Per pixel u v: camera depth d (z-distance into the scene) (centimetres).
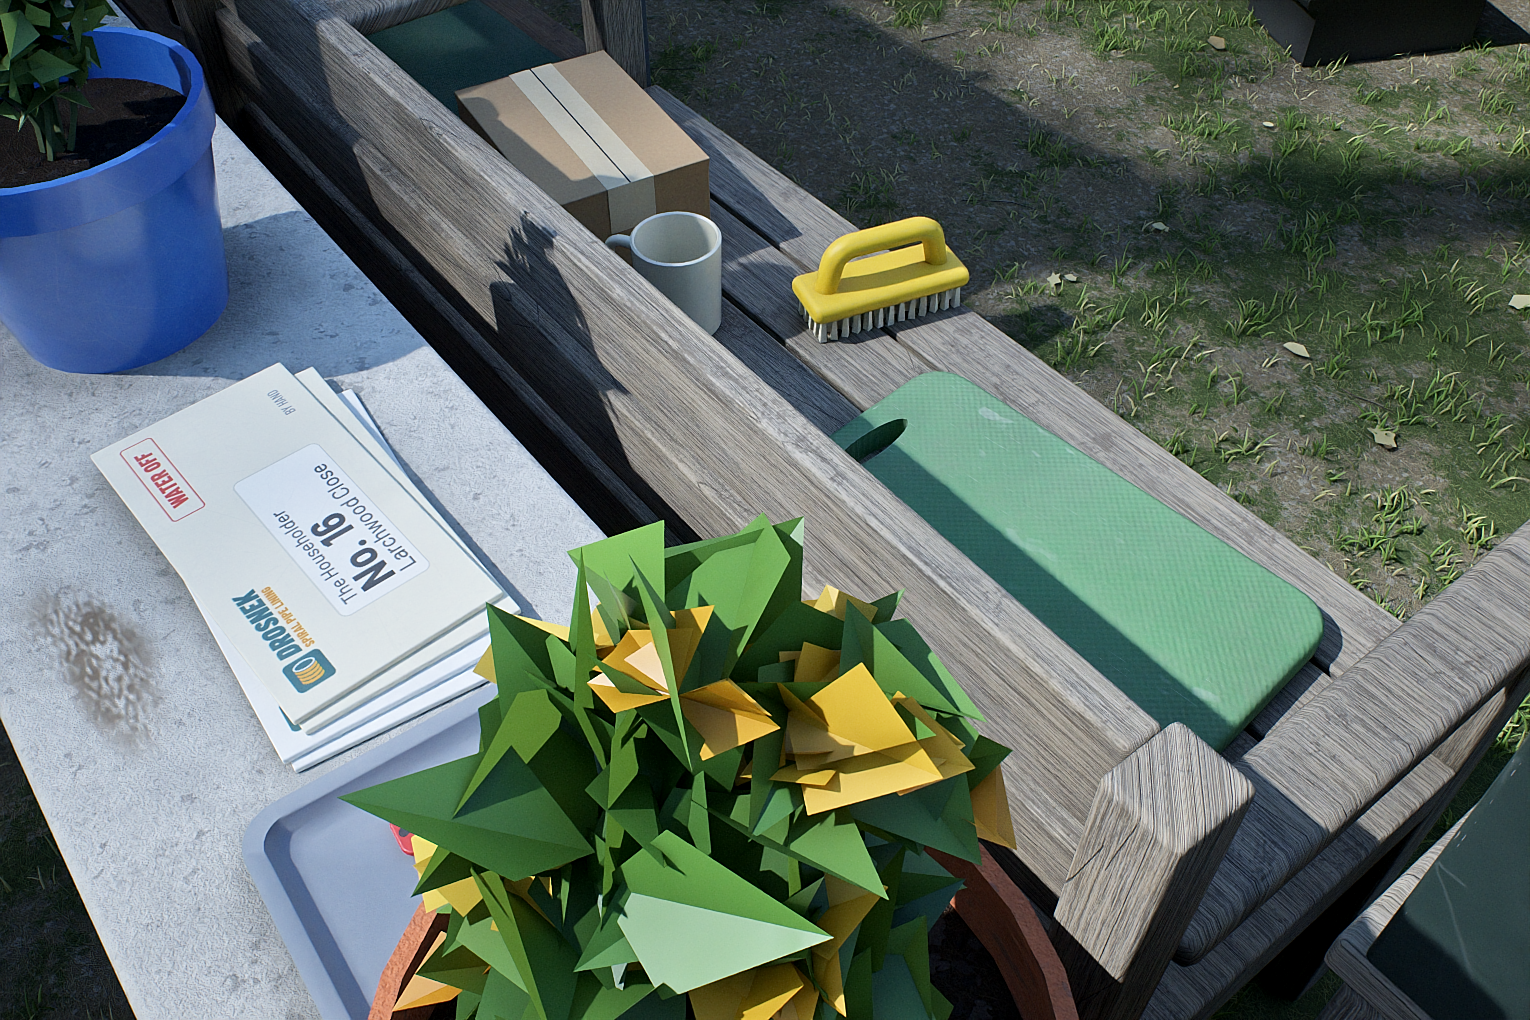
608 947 22.5
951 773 22.9
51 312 71.4
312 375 74.0
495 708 25.1
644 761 23.6
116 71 77.0
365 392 74.6
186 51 73.7
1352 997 47.1
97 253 69.0
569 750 24.4
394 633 61.4
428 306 107.2
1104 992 62.2
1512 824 37.5
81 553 66.6
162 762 58.4
